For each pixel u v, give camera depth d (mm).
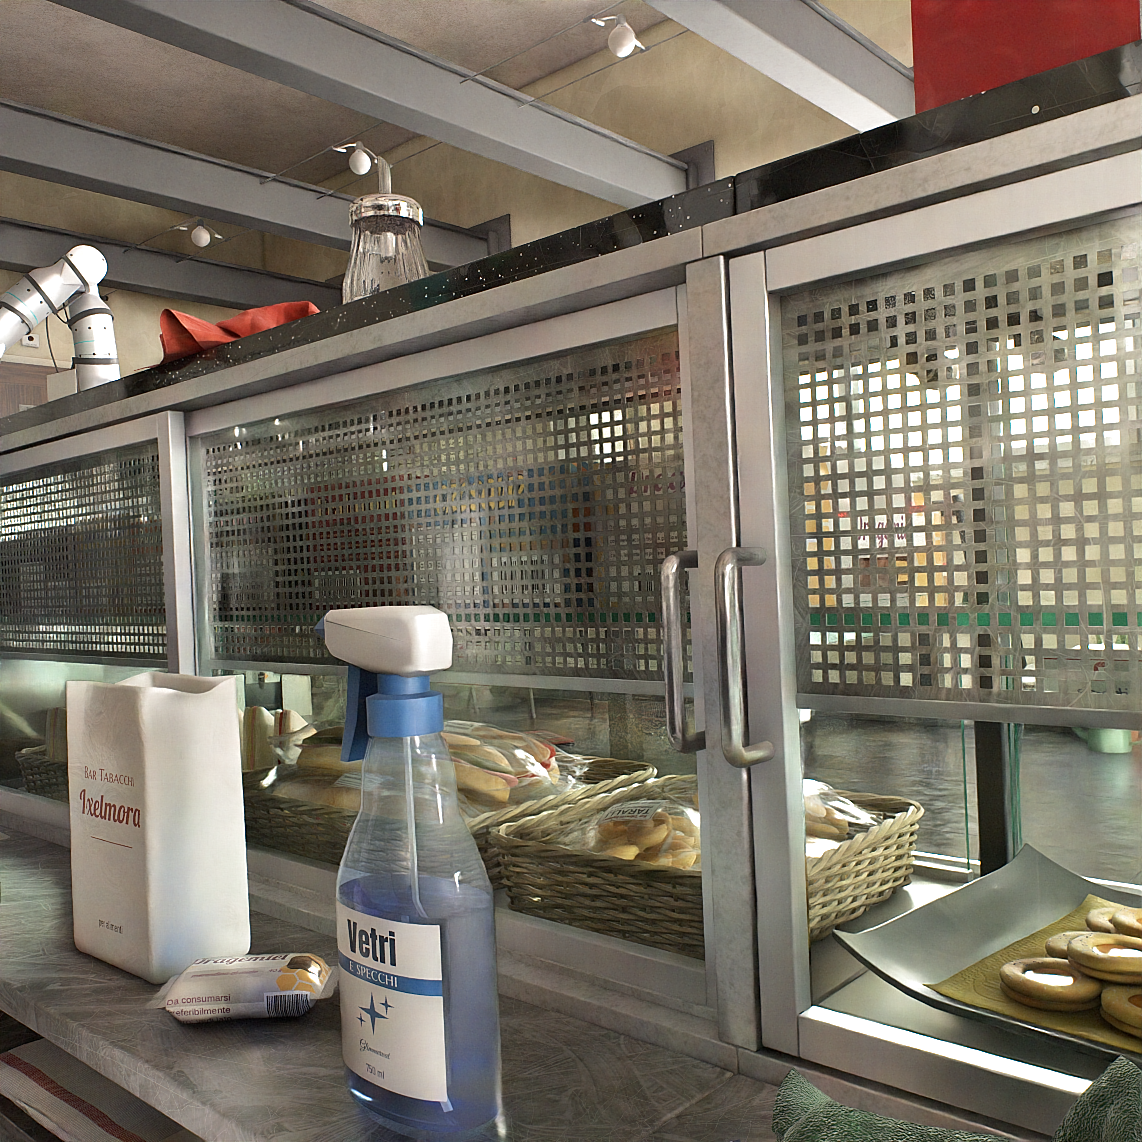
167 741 723
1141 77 446
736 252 549
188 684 801
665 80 5336
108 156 4474
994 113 487
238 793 760
